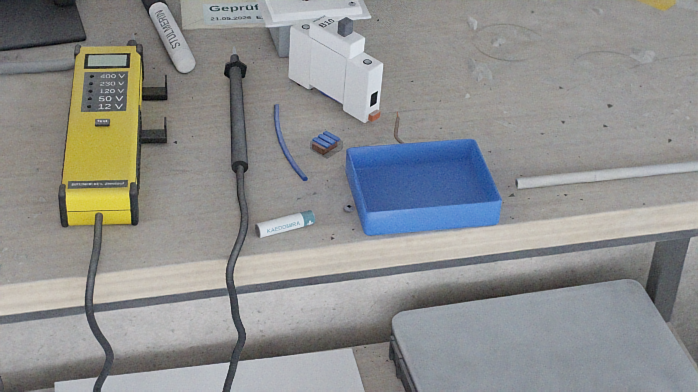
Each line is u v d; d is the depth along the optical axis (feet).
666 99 3.793
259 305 5.713
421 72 3.853
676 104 3.775
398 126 3.631
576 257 5.972
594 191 3.450
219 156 3.504
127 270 3.147
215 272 3.206
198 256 3.194
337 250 3.252
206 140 3.557
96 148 3.343
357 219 3.325
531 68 3.892
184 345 5.749
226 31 3.985
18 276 3.115
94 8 4.059
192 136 3.567
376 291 5.818
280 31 3.831
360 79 3.564
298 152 3.531
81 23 3.956
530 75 3.863
